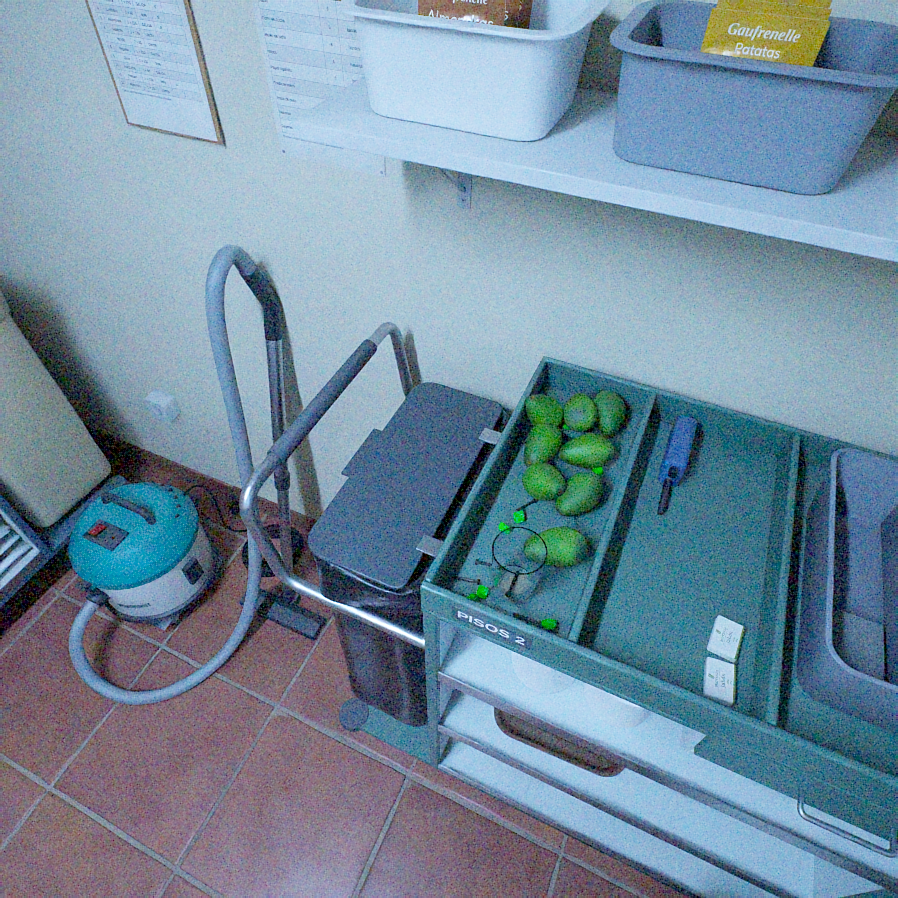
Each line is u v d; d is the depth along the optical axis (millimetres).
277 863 1466
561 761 1164
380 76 681
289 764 1612
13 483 1670
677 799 1122
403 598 918
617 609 825
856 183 611
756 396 1001
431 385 1199
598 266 960
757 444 1011
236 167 1132
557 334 1085
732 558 879
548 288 1027
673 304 951
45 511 1790
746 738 689
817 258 816
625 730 944
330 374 1448
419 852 1482
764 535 906
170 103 1079
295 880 1443
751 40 551
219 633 1855
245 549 2036
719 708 677
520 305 1076
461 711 1225
